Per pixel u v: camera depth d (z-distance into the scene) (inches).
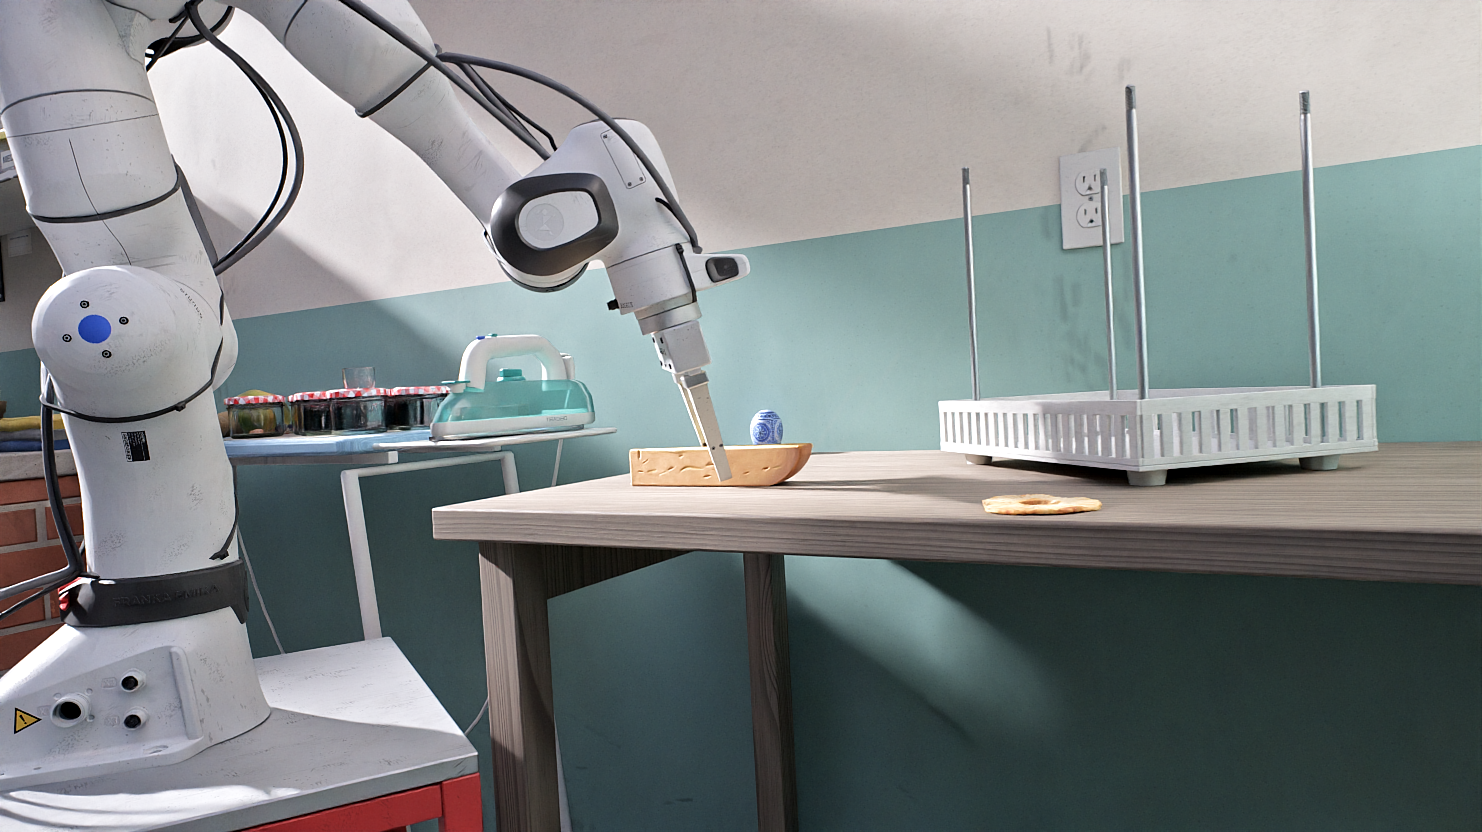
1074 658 46.37
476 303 64.87
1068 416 31.79
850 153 50.83
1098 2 44.34
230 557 31.79
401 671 37.36
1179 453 31.97
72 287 26.90
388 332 69.34
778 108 52.81
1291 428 29.89
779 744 51.40
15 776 27.45
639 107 57.42
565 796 59.26
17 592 28.69
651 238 34.23
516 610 34.14
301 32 31.31
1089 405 30.59
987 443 37.21
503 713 34.66
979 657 48.71
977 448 37.86
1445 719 39.12
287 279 74.77
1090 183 44.63
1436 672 39.20
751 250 54.10
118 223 30.40
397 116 34.32
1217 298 42.50
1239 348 42.17
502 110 33.67
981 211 47.52
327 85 32.81
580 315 60.46
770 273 53.57
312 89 72.16
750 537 27.86
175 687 29.53
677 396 57.10
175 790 26.60
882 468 40.29
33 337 26.94
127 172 29.75
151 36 32.08
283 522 76.56
